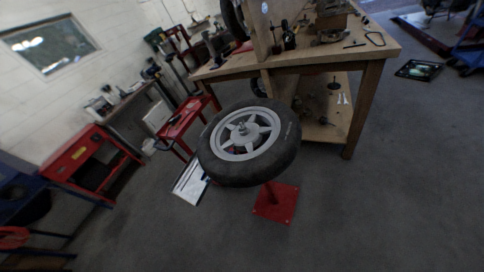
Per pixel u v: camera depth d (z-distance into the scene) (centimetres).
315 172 115.0
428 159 85.8
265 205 111.4
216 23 343.9
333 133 108.4
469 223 58.8
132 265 108.6
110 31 178.1
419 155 89.9
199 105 101.6
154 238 121.1
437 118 101.1
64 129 150.6
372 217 79.1
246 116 63.7
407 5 305.9
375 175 94.4
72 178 160.2
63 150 127.2
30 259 110.0
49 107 136.9
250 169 41.1
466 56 116.2
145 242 120.9
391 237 69.0
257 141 53.2
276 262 82.5
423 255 59.0
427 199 72.7
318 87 154.1
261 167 40.5
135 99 181.2
